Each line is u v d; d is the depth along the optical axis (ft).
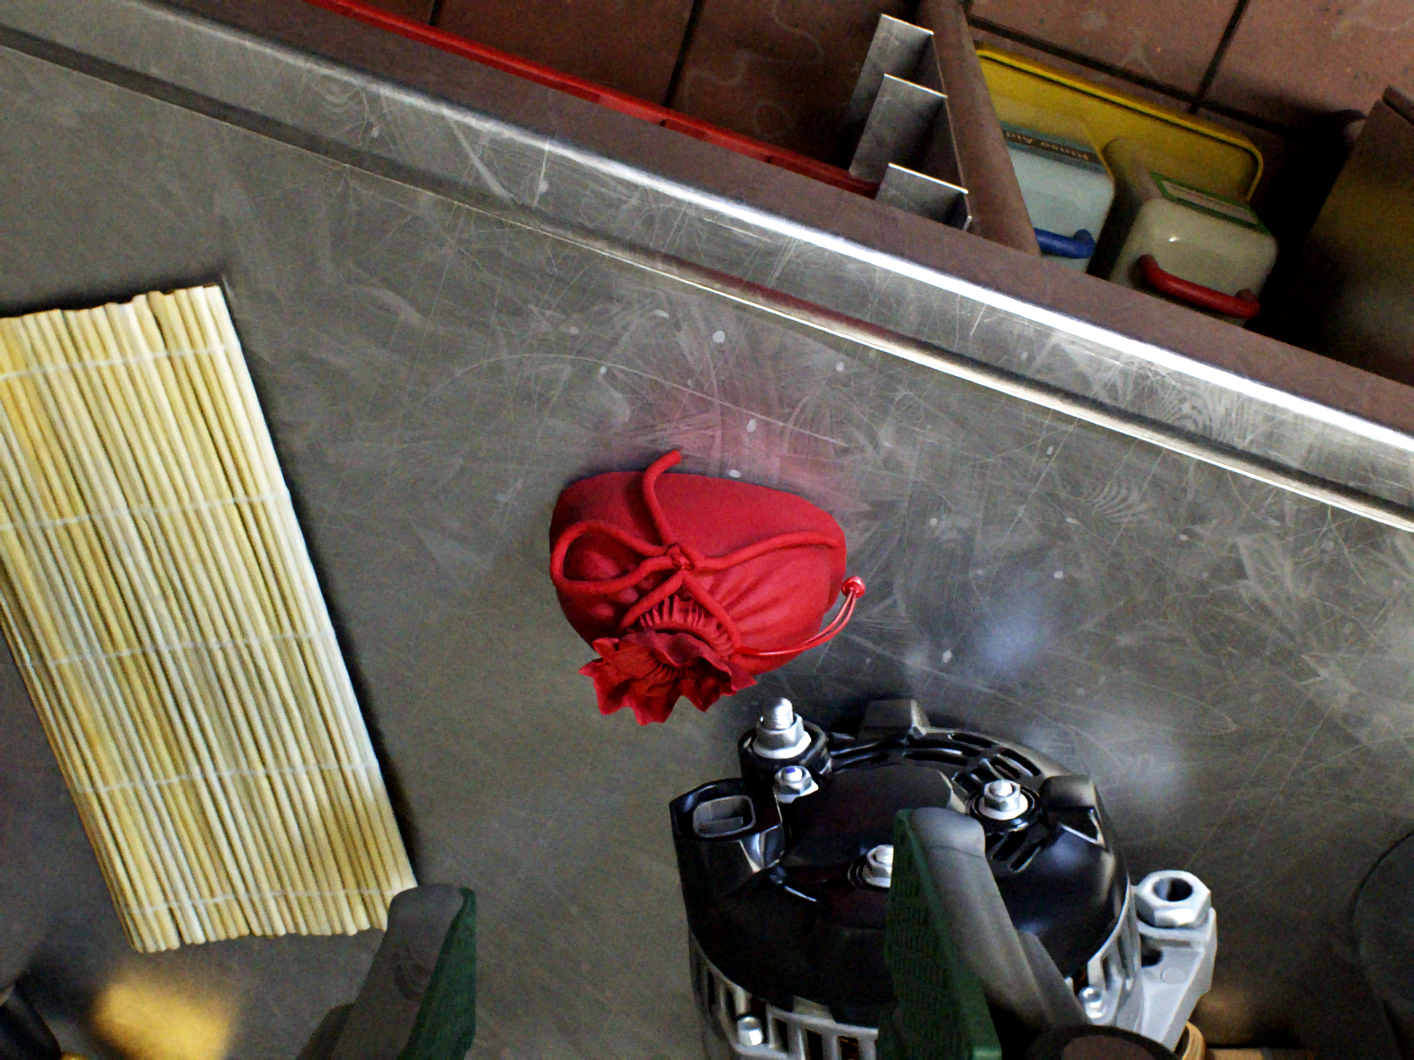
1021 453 1.708
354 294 1.704
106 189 1.681
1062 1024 0.714
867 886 1.531
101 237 1.704
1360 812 1.851
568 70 4.518
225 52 1.581
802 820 1.617
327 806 1.948
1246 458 1.664
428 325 1.710
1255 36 4.313
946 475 1.727
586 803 1.945
